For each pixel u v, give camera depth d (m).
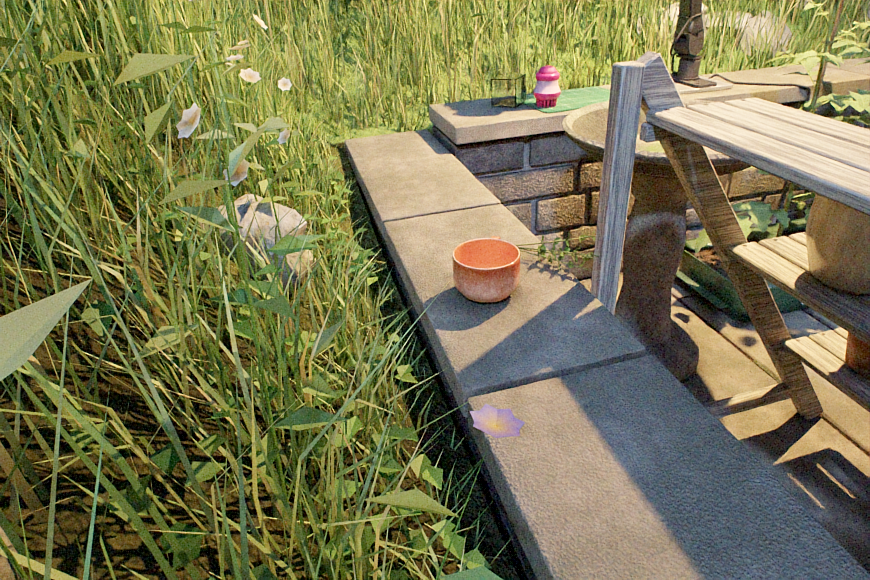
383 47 1.888
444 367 0.768
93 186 0.527
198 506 0.404
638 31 1.980
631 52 1.906
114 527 0.338
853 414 1.252
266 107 1.236
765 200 1.869
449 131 1.497
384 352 0.760
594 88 1.731
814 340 1.080
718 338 1.520
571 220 1.695
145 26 0.859
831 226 0.744
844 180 0.509
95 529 0.327
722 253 0.932
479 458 0.741
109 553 0.323
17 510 0.296
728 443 0.585
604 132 1.308
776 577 0.459
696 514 0.515
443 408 0.783
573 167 1.612
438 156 1.460
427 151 1.502
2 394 0.339
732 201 1.837
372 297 1.013
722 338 1.519
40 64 0.515
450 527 0.527
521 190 1.601
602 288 0.890
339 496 0.372
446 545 0.545
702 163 0.825
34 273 0.446
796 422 1.241
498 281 0.802
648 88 0.743
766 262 0.865
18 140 0.529
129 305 0.515
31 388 0.364
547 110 1.523
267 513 0.457
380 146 1.564
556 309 0.821
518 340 0.761
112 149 0.723
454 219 1.112
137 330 0.498
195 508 0.400
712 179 0.845
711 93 1.622
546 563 0.484
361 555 0.395
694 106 0.761
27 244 0.465
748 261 0.876
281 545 0.442
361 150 1.542
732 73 1.852
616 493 0.540
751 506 0.518
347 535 0.355
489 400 0.662
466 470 0.687
